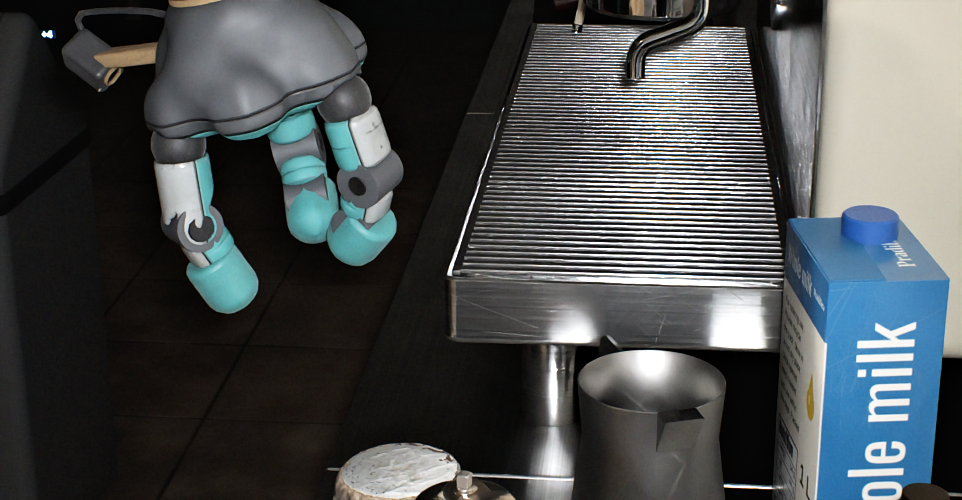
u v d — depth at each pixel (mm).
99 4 5846
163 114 768
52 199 2621
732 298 1060
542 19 2205
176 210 784
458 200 1567
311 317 3630
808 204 1055
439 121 4974
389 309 1330
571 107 1427
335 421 3172
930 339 874
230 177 4510
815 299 889
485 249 1115
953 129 1001
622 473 916
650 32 1047
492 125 1386
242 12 758
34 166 2547
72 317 2722
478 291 1076
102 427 2876
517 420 1149
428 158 4647
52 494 2670
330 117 775
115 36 5973
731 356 1242
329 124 778
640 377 975
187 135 773
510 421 1147
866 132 1007
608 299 1069
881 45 988
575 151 1313
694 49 1600
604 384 968
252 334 3553
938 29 982
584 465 937
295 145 852
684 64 1550
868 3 981
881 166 1013
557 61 1562
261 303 3705
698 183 1236
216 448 3075
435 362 1237
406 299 1348
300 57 760
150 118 776
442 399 1180
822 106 1018
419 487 872
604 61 1560
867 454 895
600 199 1208
